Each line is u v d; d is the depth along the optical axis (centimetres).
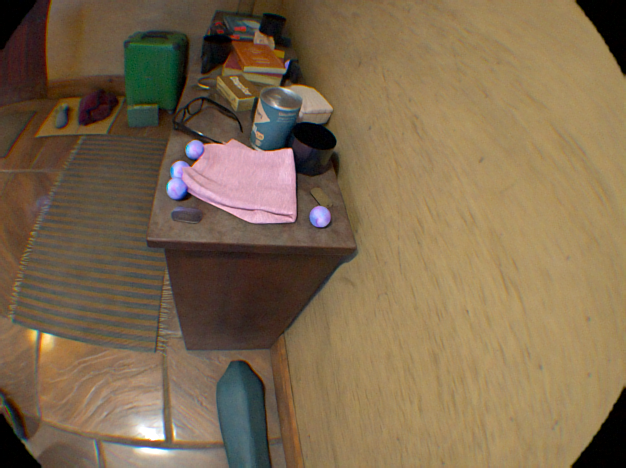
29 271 92.1
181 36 146.6
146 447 75.6
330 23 73.8
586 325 16.0
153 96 162.8
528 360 21.5
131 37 134.4
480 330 28.2
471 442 25.3
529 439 18.0
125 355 93.1
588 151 16.5
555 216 20.5
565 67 16.9
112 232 119.0
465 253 31.6
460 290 31.9
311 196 55.7
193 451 81.0
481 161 29.4
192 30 153.9
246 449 80.7
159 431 81.2
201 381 98.0
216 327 82.9
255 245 46.1
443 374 32.4
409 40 40.8
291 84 81.5
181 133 55.6
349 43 62.1
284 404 91.3
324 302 70.1
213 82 70.8
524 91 22.7
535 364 20.6
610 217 14.6
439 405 31.9
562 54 16.7
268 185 51.9
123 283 108.3
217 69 75.8
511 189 25.6
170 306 110.6
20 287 86.0
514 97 24.1
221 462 81.5
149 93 160.6
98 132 149.7
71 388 76.3
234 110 65.0
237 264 53.9
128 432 76.4
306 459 74.1
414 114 41.0
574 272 18.2
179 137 54.8
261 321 82.9
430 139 37.8
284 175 53.6
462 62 30.7
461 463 25.4
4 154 114.9
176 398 90.9
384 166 48.9
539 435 17.0
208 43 71.5
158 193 45.6
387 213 47.7
